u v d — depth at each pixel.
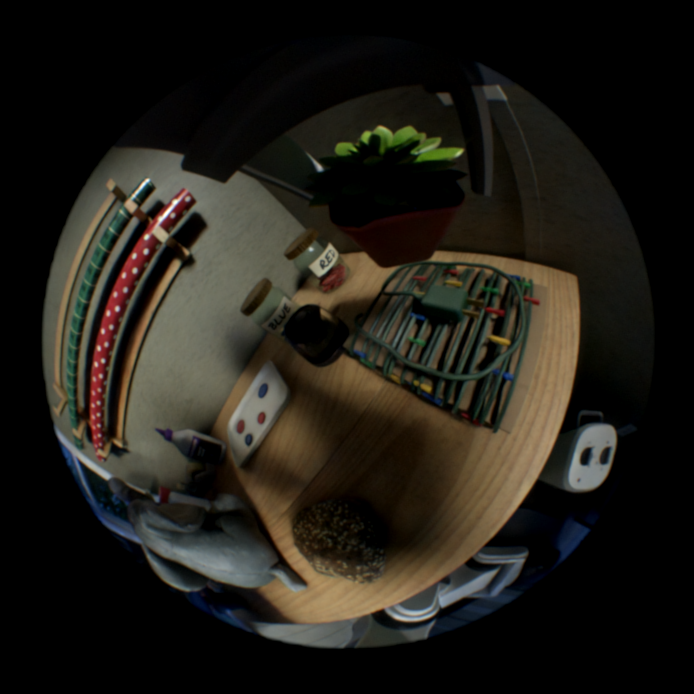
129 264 0.158
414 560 0.082
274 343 0.420
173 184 0.196
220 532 0.113
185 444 0.258
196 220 0.280
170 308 0.306
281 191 0.339
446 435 0.142
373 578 0.073
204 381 0.403
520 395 0.103
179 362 0.348
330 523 0.118
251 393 0.361
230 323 0.416
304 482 0.194
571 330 0.097
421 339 0.186
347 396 0.230
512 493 0.077
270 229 0.402
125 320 0.224
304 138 0.176
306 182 0.078
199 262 0.323
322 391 0.258
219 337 0.406
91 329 0.139
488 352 0.137
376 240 0.085
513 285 0.126
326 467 0.191
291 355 0.351
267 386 0.338
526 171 0.071
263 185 0.339
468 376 0.121
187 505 0.125
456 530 0.085
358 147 0.057
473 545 0.066
